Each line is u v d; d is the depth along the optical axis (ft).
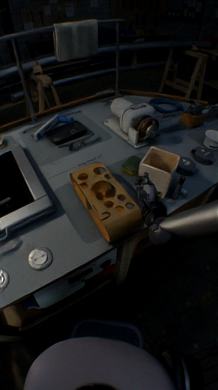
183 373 0.614
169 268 4.450
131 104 3.139
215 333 3.473
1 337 2.697
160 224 1.285
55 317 3.593
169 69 9.526
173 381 0.526
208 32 16.841
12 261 1.991
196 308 3.838
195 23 16.635
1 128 3.589
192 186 2.494
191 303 3.917
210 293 3.997
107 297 4.149
